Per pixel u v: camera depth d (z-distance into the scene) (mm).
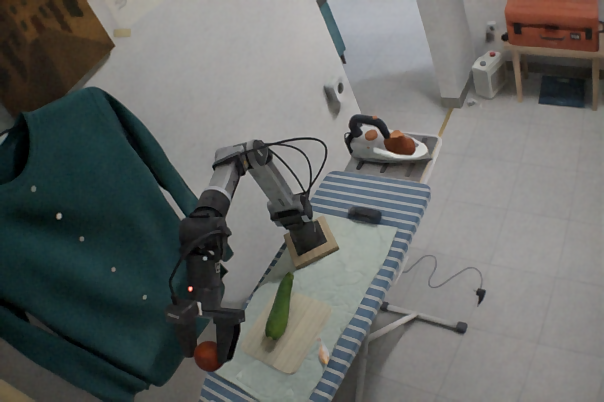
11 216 651
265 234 1427
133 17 931
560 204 2059
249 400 1044
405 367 1839
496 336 1769
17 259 656
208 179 1204
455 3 2541
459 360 1766
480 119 2663
